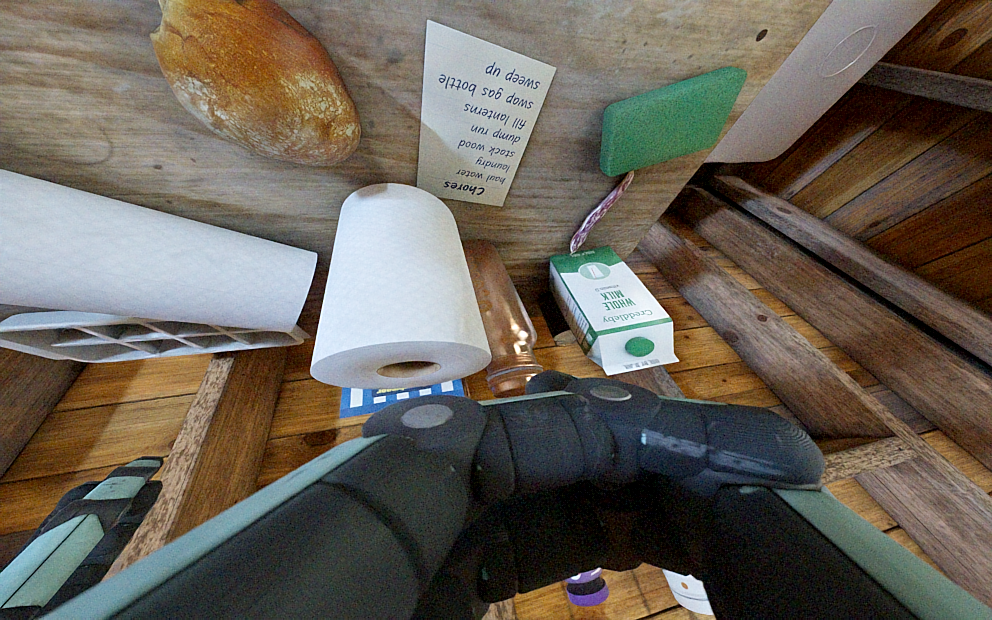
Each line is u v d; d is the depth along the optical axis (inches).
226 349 17.33
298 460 20.73
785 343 26.31
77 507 7.41
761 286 39.58
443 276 8.07
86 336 14.52
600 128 10.07
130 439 20.71
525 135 9.75
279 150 7.23
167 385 23.47
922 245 30.43
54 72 6.49
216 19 5.28
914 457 19.46
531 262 16.88
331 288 7.68
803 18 8.16
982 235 27.02
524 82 8.30
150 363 24.58
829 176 36.35
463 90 8.21
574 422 2.13
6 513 17.48
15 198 6.80
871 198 33.30
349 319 6.49
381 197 9.76
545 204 12.88
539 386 4.38
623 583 17.88
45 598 6.28
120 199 9.31
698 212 46.75
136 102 7.21
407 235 8.57
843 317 32.09
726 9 7.65
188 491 14.82
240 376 19.90
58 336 14.33
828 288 32.87
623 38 7.82
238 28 5.39
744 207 41.44
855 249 33.25
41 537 6.84
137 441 20.66
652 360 13.73
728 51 8.58
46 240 6.95
